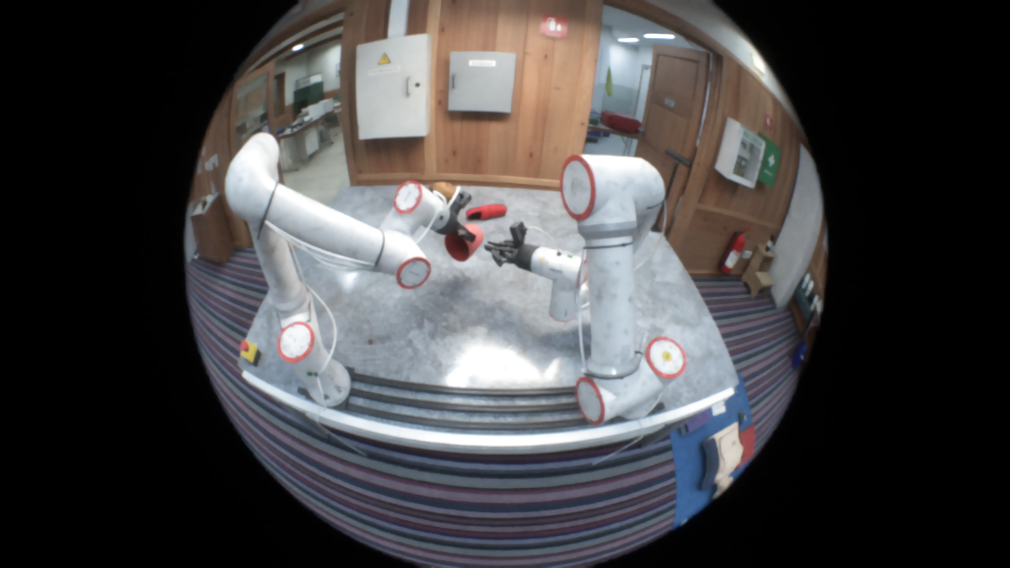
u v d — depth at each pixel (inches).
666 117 81.57
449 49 51.40
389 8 42.08
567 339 33.91
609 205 17.94
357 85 49.98
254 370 22.45
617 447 47.58
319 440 40.57
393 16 42.34
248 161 10.76
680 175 76.97
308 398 22.04
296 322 20.67
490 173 71.55
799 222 62.17
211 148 50.49
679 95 70.57
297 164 159.11
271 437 34.07
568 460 45.98
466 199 30.88
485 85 54.63
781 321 72.95
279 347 18.08
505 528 32.52
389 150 66.55
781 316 75.32
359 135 57.91
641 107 261.70
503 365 30.60
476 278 41.16
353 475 36.56
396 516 31.04
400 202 24.09
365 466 39.40
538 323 35.66
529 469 44.43
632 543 22.44
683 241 84.43
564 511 35.82
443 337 32.85
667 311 38.03
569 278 28.56
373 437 38.66
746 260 90.32
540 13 45.66
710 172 67.99
